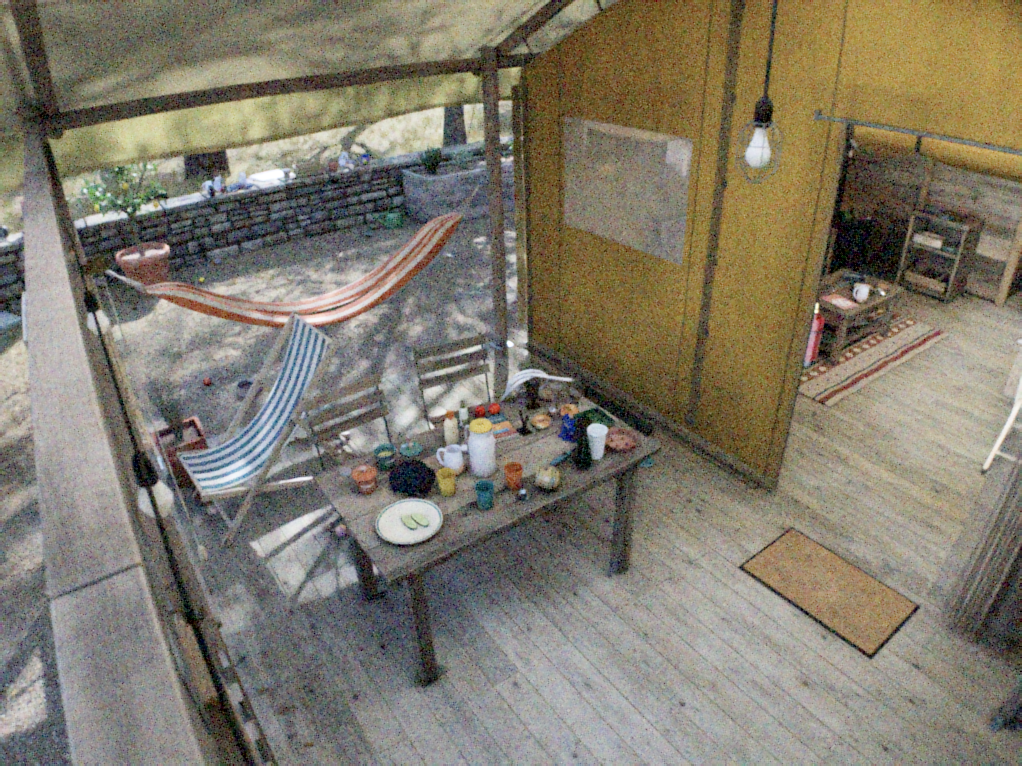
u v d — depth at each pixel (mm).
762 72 2970
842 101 2705
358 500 2730
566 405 3223
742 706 2654
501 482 2796
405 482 2706
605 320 4559
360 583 3205
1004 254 5741
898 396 4620
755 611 3075
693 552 3429
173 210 7245
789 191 3072
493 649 2970
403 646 3000
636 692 2744
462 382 5033
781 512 3653
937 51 2312
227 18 2893
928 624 2929
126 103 3312
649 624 3048
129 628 373
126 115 3328
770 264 3299
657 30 3373
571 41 3927
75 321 769
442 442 3061
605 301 4492
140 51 2966
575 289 4722
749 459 3853
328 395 3280
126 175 6131
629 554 3297
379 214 8721
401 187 8772
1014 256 5630
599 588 3253
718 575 3283
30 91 2976
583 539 3551
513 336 5662
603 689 2767
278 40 3344
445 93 4717
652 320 4166
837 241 6321
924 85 2401
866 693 2655
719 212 3453
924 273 6161
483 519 2604
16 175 3441
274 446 3541
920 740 2448
